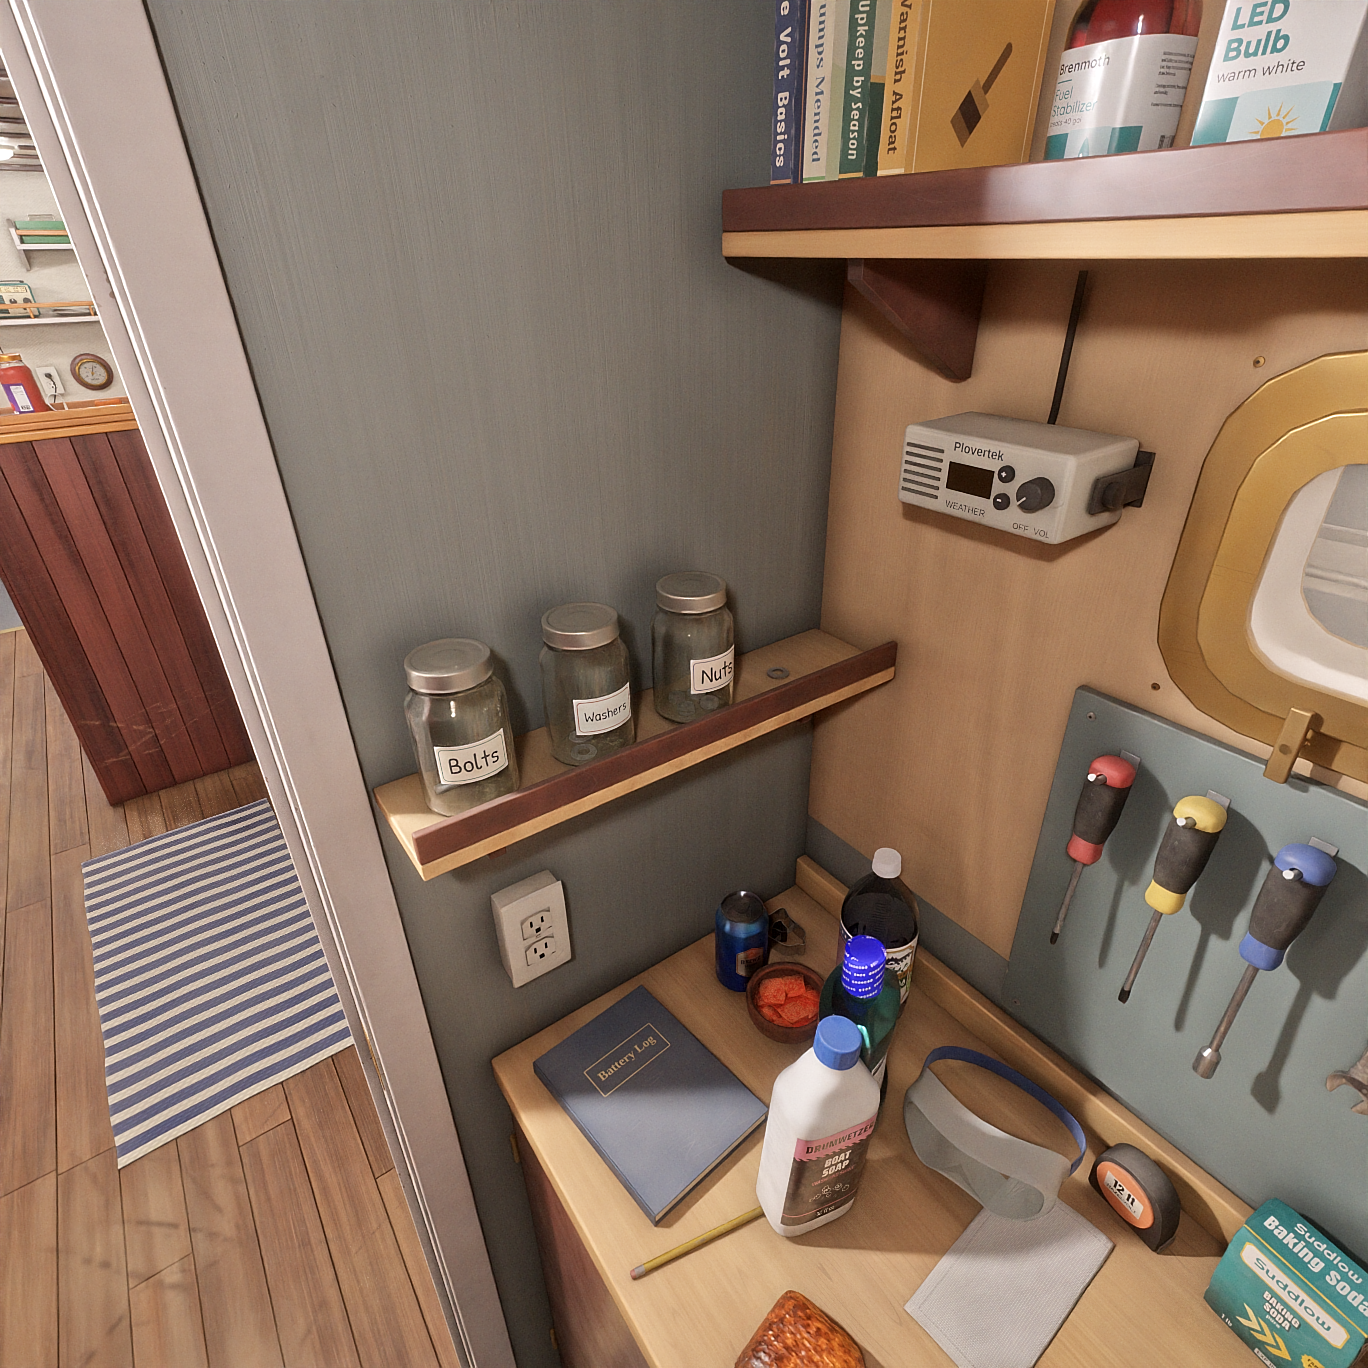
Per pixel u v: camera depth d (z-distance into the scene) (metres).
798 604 0.951
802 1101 0.696
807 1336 0.673
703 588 0.750
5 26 0.451
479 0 0.539
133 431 2.467
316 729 0.655
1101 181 0.436
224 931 2.311
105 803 2.862
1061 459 0.572
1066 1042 0.850
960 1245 0.762
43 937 2.321
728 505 0.829
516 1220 1.109
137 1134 1.801
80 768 3.056
